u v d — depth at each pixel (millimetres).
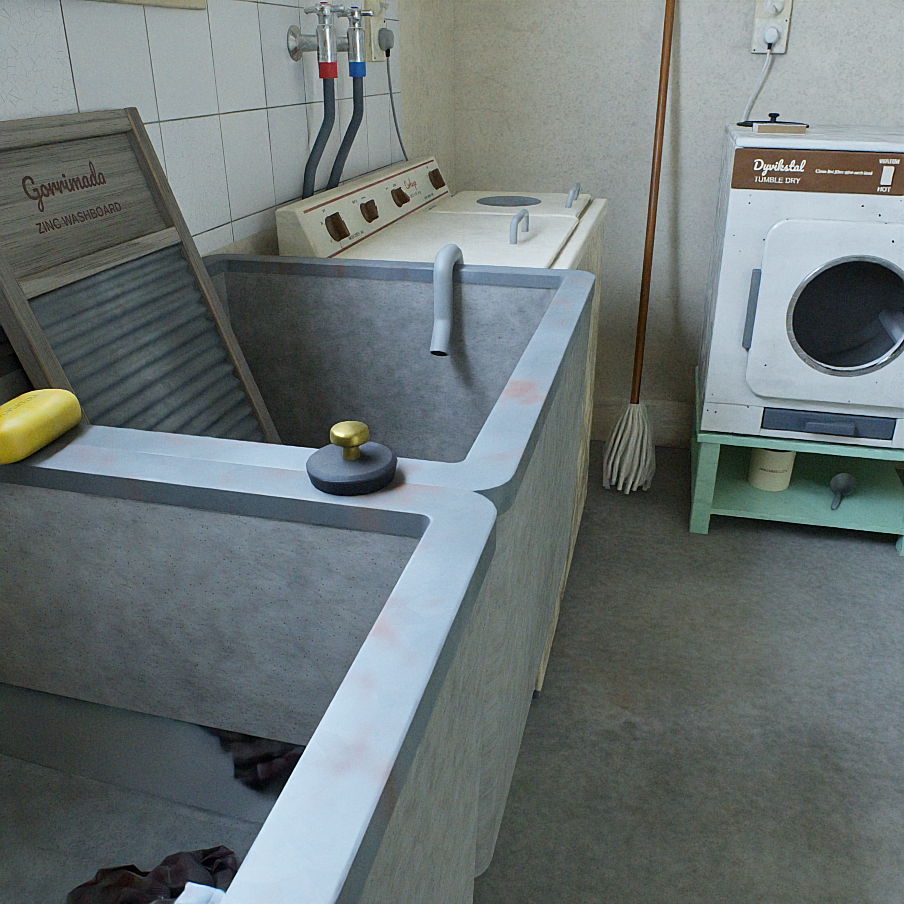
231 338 1027
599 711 1560
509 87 2302
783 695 1591
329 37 1319
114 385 837
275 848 280
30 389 799
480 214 1607
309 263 1099
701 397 2091
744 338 1862
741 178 1739
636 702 1581
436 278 1037
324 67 1338
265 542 530
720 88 2171
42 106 824
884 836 1290
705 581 1945
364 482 505
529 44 2241
